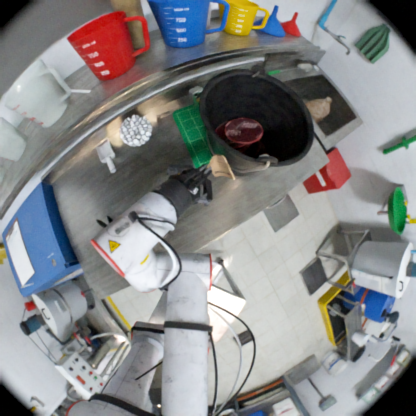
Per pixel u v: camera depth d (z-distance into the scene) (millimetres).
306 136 362
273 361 1273
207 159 610
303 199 1470
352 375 620
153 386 796
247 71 366
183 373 162
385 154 587
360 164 896
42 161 252
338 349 1173
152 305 1365
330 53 548
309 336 1303
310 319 1332
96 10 135
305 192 1477
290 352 1283
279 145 506
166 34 232
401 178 530
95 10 133
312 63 679
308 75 681
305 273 1350
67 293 986
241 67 591
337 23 271
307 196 1473
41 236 520
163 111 636
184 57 267
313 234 1434
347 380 606
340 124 832
